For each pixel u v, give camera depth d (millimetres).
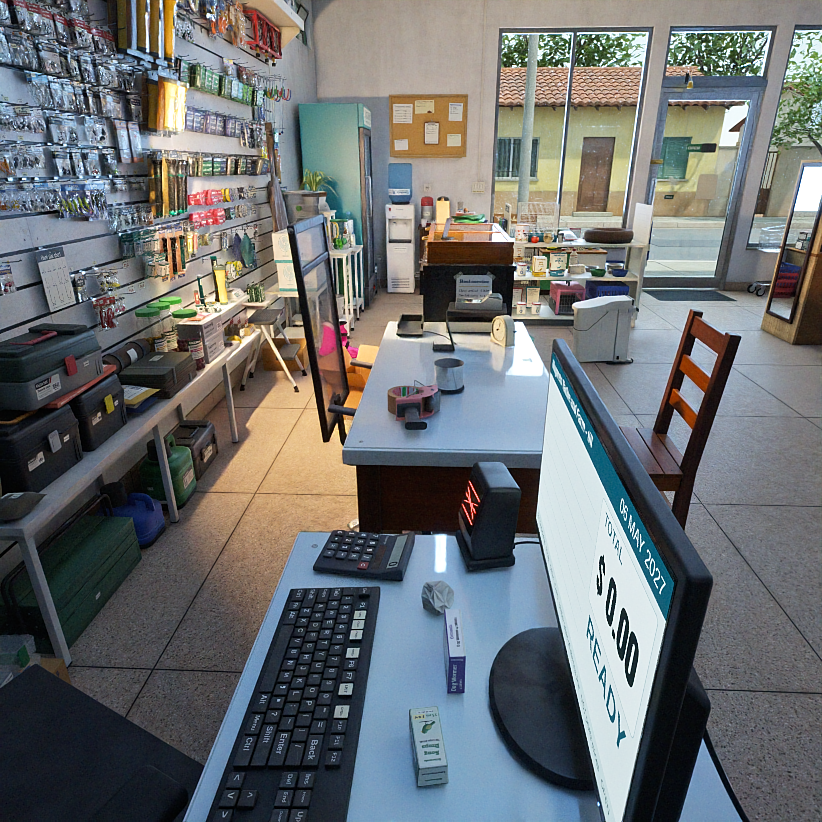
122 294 2426
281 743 638
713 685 1649
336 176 5479
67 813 798
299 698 691
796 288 4737
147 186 2693
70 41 2084
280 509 2496
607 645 485
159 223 2826
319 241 2091
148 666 1711
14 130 1856
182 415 3041
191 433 2760
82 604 1828
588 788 605
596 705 515
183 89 2652
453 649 707
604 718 489
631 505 431
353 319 5187
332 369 2175
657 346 4761
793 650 1768
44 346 1669
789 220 4836
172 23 2558
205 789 616
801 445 3069
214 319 2767
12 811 801
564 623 661
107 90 2322
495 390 1716
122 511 2203
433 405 1528
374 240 6873
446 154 6456
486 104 6253
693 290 6919
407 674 756
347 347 3818
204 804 602
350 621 814
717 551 2223
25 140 1905
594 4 5854
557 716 672
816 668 1705
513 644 779
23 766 861
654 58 6016
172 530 2351
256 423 3332
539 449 1358
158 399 2305
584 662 563
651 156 6409
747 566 2140
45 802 812
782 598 1981
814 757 1448
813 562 2162
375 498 1487
